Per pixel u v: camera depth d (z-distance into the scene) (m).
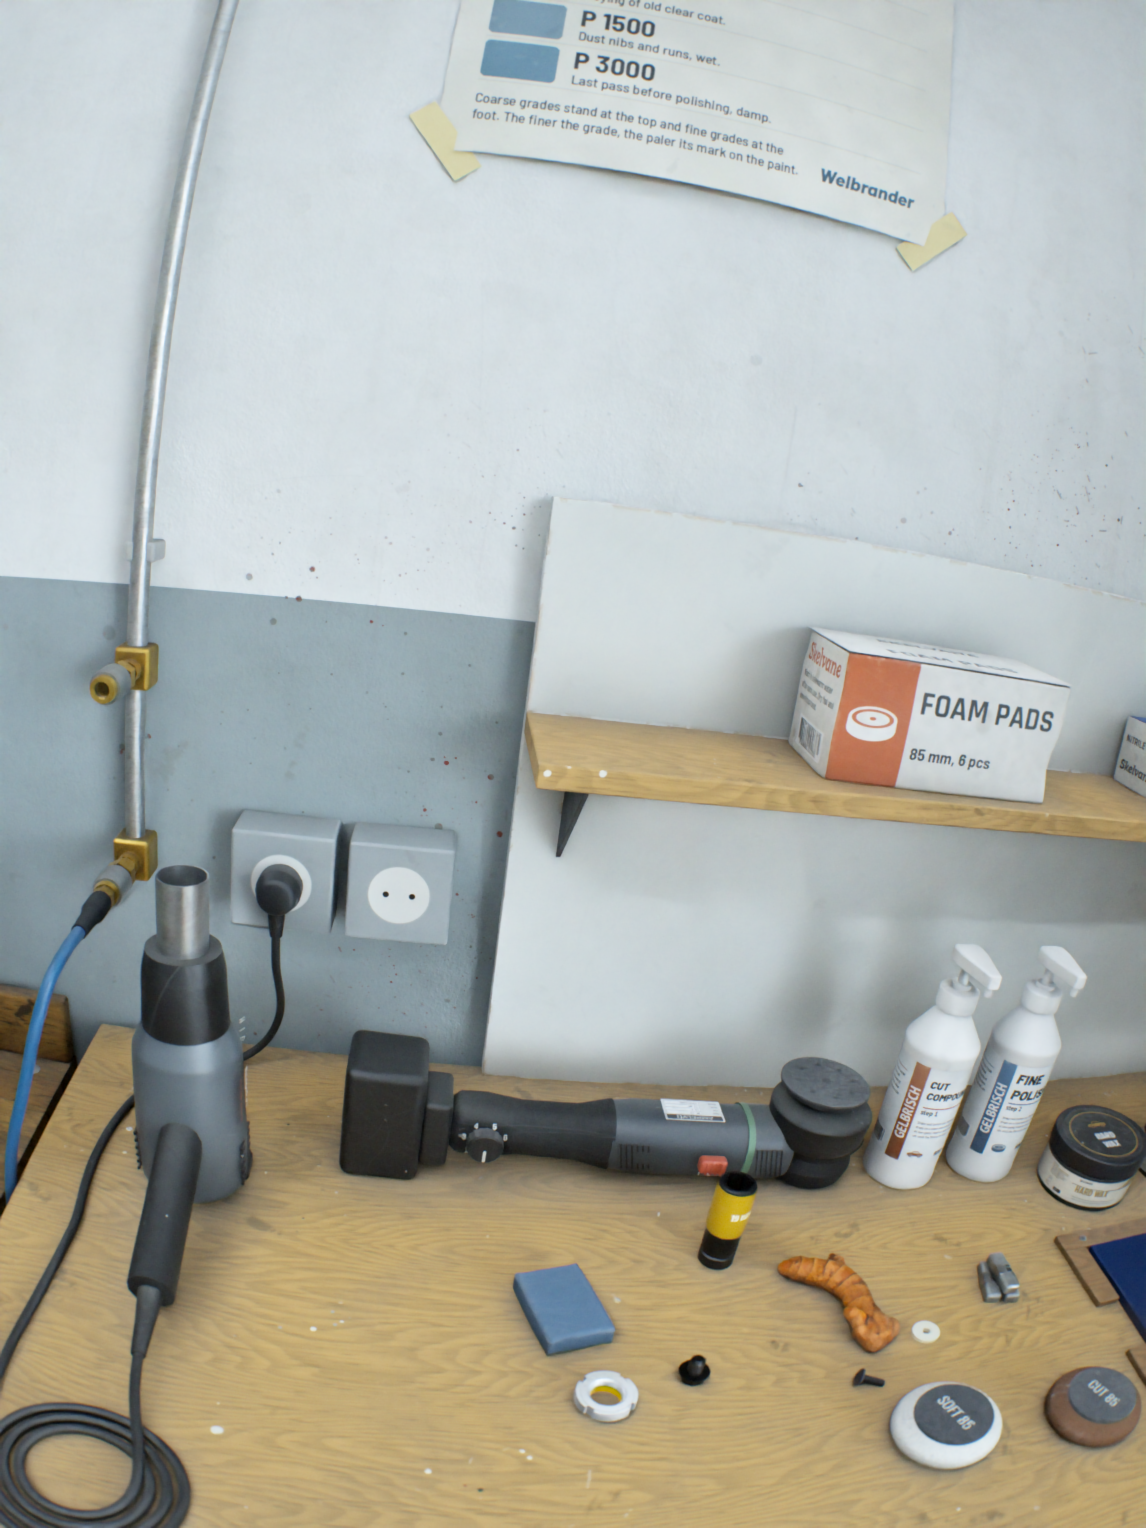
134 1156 0.702
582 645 0.783
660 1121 0.750
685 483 0.781
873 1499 0.454
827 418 0.772
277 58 0.651
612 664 0.789
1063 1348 0.571
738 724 0.810
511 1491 0.463
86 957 0.862
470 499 0.773
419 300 0.725
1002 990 0.910
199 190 0.681
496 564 0.789
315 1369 0.538
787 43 0.665
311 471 0.757
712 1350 0.592
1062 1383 0.518
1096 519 0.810
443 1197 0.723
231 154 0.675
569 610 0.774
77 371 0.716
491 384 0.748
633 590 0.773
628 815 0.826
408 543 0.779
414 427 0.754
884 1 0.651
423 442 0.757
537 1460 0.489
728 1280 0.662
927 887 0.868
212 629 0.787
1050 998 0.744
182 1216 0.583
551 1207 0.727
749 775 0.700
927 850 0.857
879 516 0.798
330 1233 0.665
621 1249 0.688
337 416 0.746
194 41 0.637
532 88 0.673
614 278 0.730
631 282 0.731
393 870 0.804
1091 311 0.753
